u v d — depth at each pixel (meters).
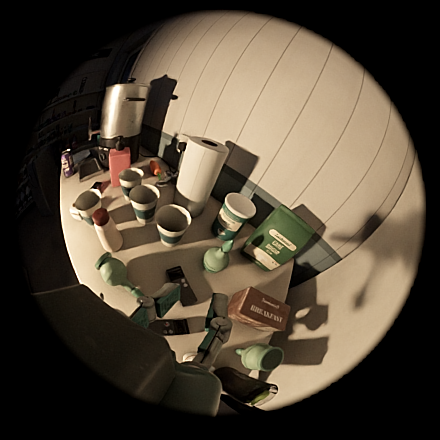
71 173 0.275
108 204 0.310
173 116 0.451
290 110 0.248
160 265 0.270
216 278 0.300
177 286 0.093
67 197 0.230
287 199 0.382
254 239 0.328
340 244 0.320
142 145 0.654
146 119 0.539
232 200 0.337
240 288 0.300
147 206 0.277
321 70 0.100
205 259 0.284
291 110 0.246
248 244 0.347
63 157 0.197
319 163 0.277
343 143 0.204
